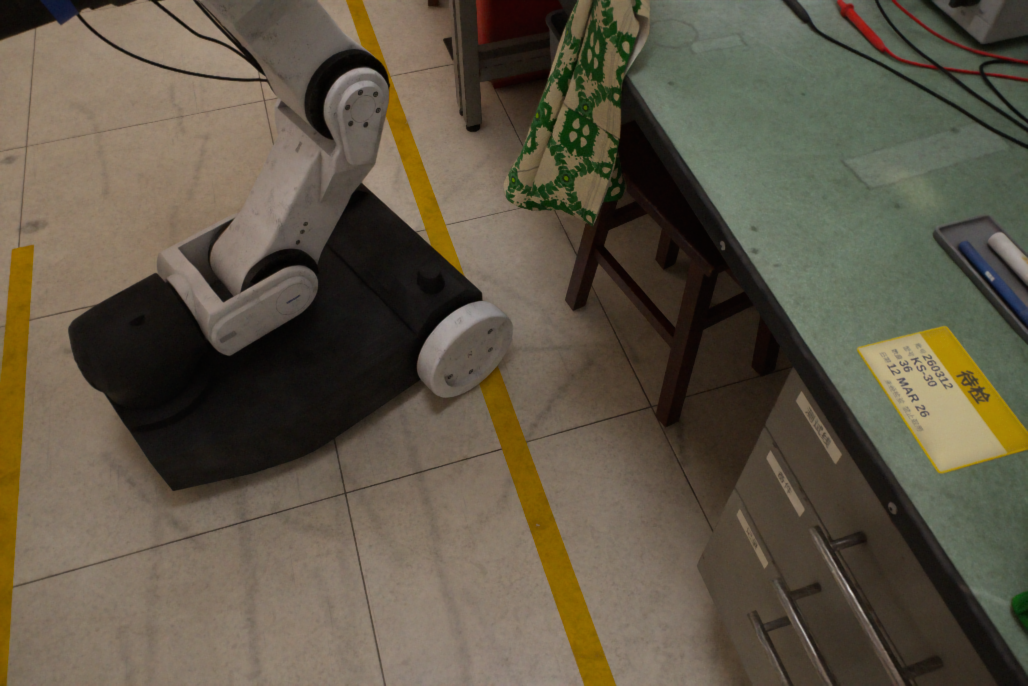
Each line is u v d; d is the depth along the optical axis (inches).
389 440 58.95
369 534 54.57
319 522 55.13
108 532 54.83
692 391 61.31
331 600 51.88
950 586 21.52
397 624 50.92
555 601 51.69
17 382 62.30
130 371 48.70
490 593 52.07
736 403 60.61
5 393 61.69
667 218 48.15
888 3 37.88
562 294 67.20
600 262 59.82
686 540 54.12
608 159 38.69
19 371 62.92
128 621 51.18
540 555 53.55
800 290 27.31
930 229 28.98
